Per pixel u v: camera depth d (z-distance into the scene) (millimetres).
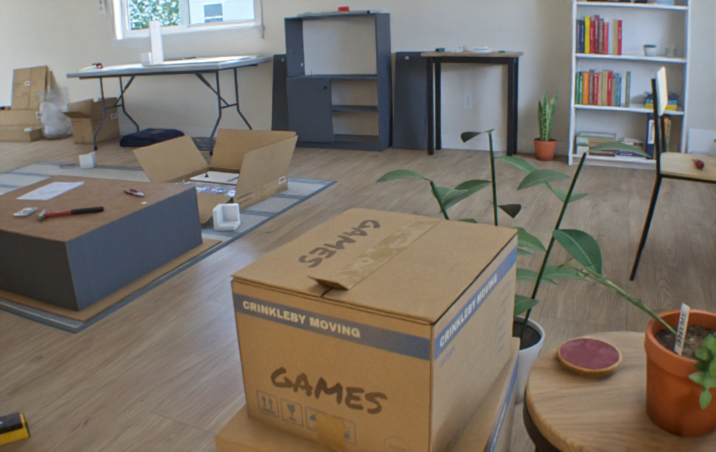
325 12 4628
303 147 5061
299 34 4992
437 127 4726
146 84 5924
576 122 4349
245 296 874
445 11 4530
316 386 854
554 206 3281
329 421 861
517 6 4298
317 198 3607
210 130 5738
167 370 1838
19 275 2324
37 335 2054
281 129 5278
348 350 804
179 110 5843
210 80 5591
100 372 1823
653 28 3918
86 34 6083
